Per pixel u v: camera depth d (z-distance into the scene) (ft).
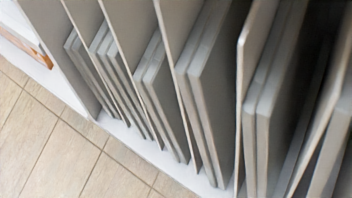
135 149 2.909
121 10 1.722
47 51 2.354
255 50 1.358
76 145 3.462
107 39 2.150
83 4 2.002
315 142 1.254
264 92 1.438
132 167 3.235
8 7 2.587
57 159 3.461
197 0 1.599
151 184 3.131
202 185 2.659
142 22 1.934
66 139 3.515
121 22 1.755
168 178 3.111
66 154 3.455
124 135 2.980
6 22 2.518
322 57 2.749
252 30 1.198
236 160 1.929
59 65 2.466
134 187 3.161
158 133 2.649
